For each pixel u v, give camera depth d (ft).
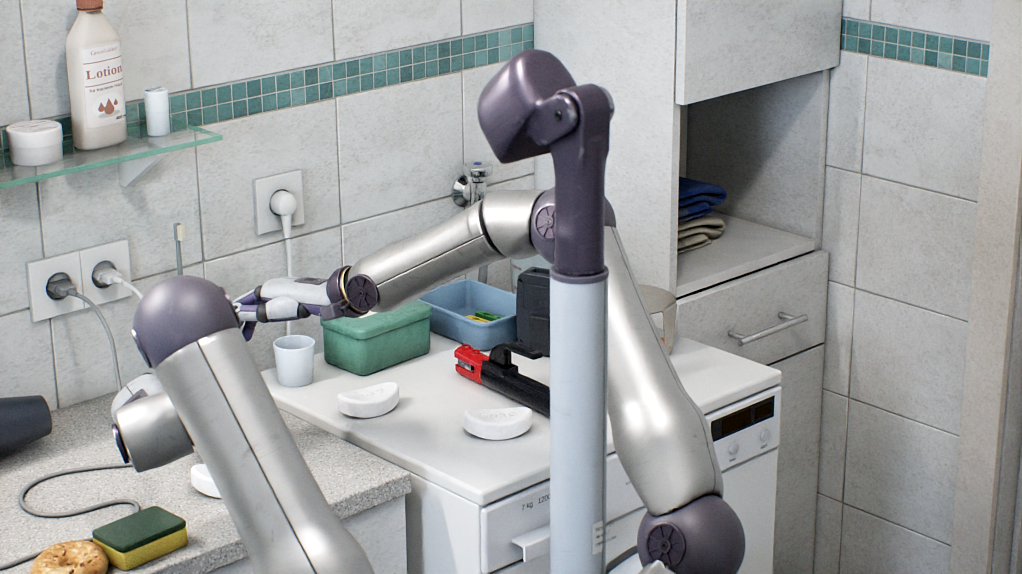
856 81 10.158
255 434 5.529
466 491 7.875
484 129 5.438
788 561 11.007
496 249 6.941
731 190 10.918
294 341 9.000
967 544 10.297
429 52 9.619
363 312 7.627
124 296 8.669
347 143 9.395
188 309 5.570
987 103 9.544
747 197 10.838
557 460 5.630
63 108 8.254
